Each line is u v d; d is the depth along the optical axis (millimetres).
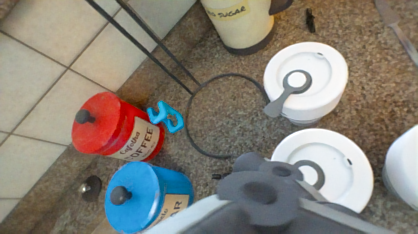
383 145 292
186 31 457
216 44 473
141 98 484
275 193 58
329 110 255
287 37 408
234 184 61
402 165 186
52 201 489
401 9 344
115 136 330
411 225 255
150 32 299
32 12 288
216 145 390
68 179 482
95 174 482
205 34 497
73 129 360
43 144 408
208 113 420
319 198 101
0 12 259
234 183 62
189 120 432
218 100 421
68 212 475
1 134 350
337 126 322
